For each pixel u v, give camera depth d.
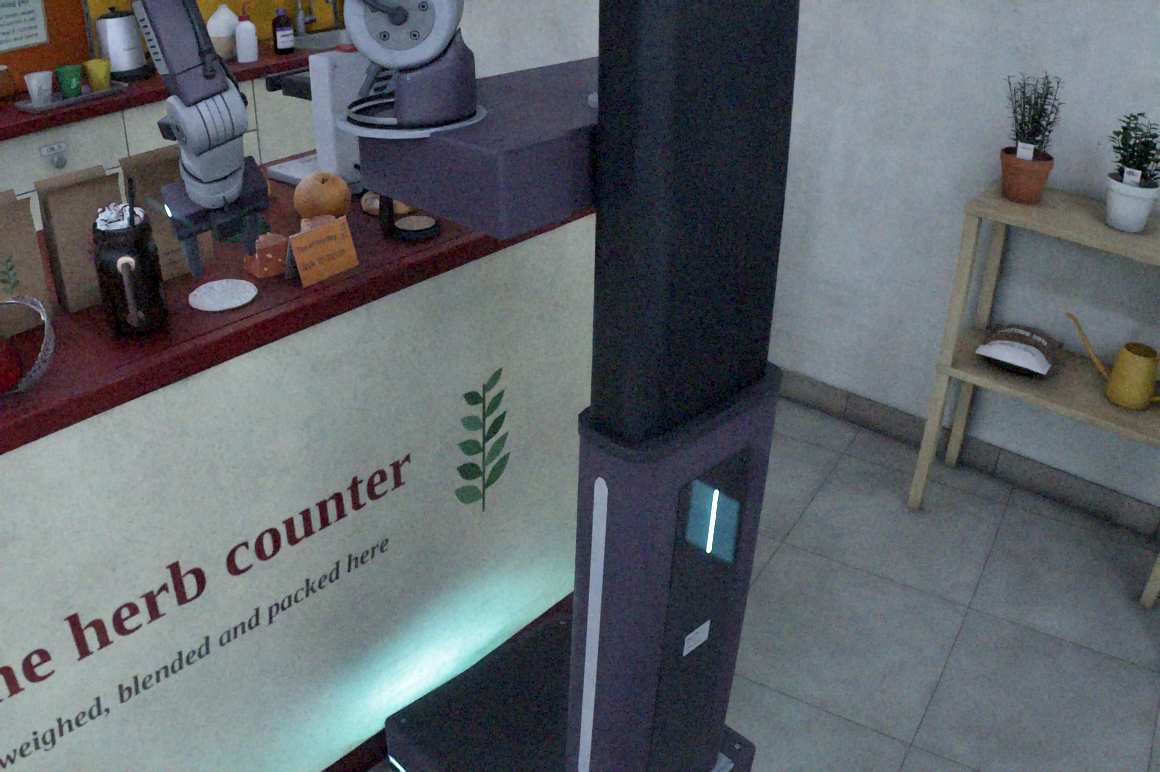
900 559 2.118
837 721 1.713
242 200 1.081
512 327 1.557
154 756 1.289
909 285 2.406
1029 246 2.134
